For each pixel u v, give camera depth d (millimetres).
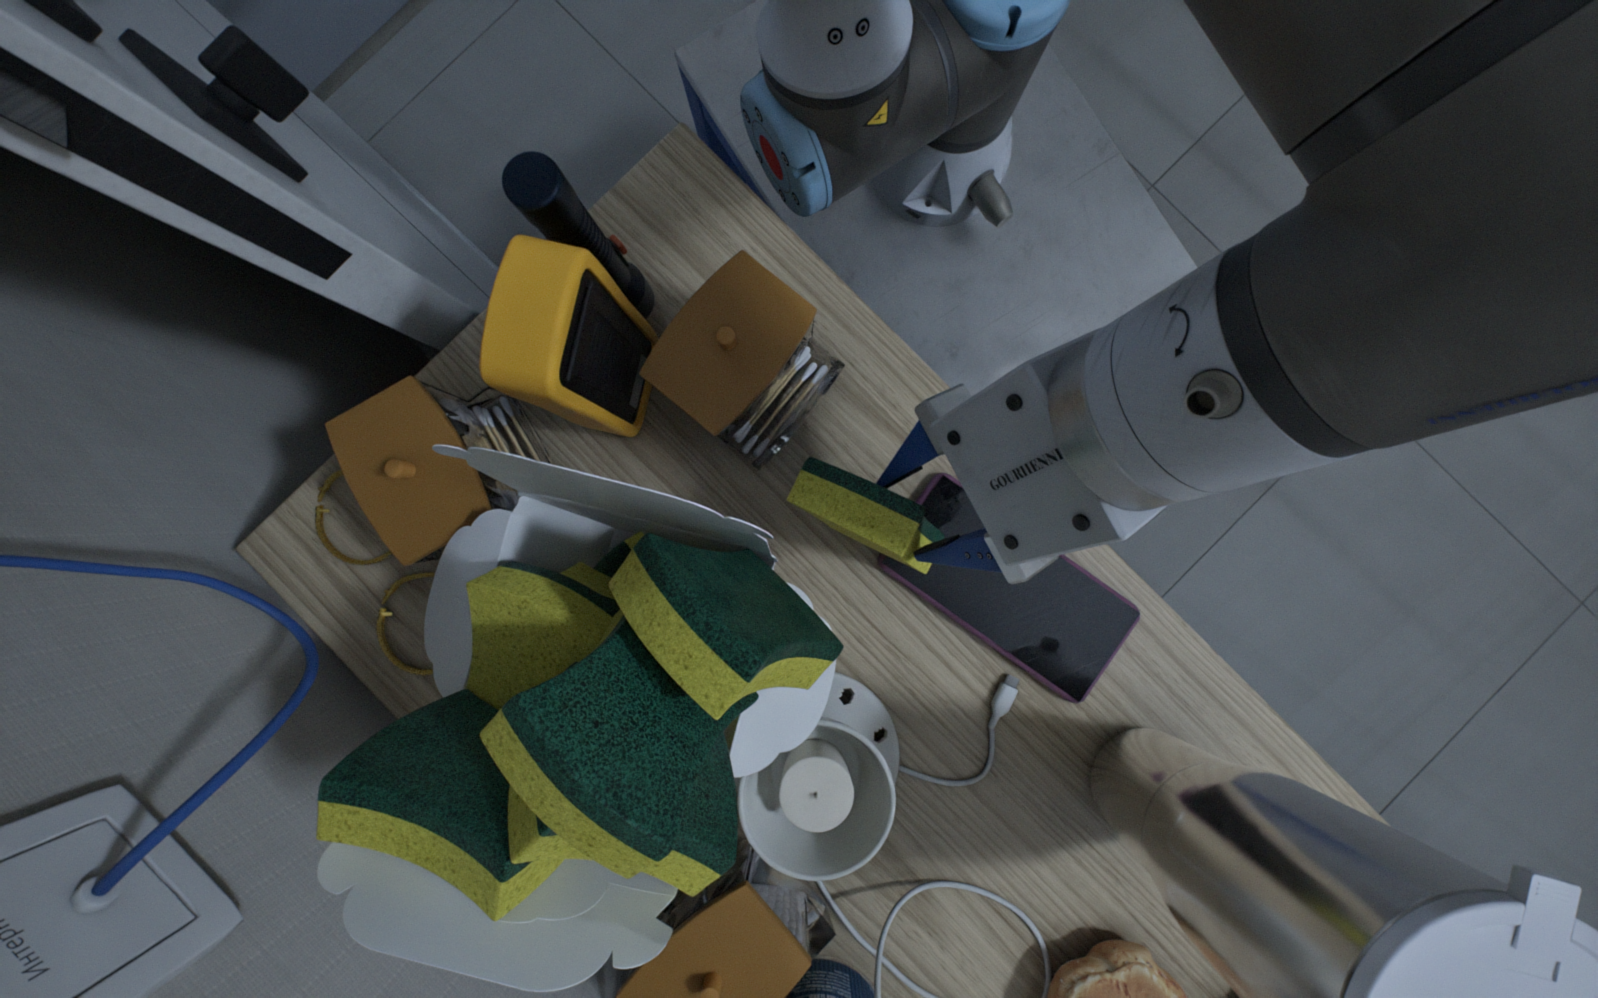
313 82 1218
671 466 387
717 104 559
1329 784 380
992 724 376
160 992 221
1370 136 108
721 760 268
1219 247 1206
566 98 1216
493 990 316
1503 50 91
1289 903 216
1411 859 207
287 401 612
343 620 384
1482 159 97
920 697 382
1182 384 152
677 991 302
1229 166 1211
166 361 509
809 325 320
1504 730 1171
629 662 219
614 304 303
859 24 308
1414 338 114
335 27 1222
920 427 274
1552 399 114
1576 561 1183
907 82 366
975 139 459
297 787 318
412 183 1210
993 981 376
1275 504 1187
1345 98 107
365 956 282
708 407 316
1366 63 102
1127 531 194
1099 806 369
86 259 532
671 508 224
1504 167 96
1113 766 358
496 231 1207
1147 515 199
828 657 263
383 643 383
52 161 208
